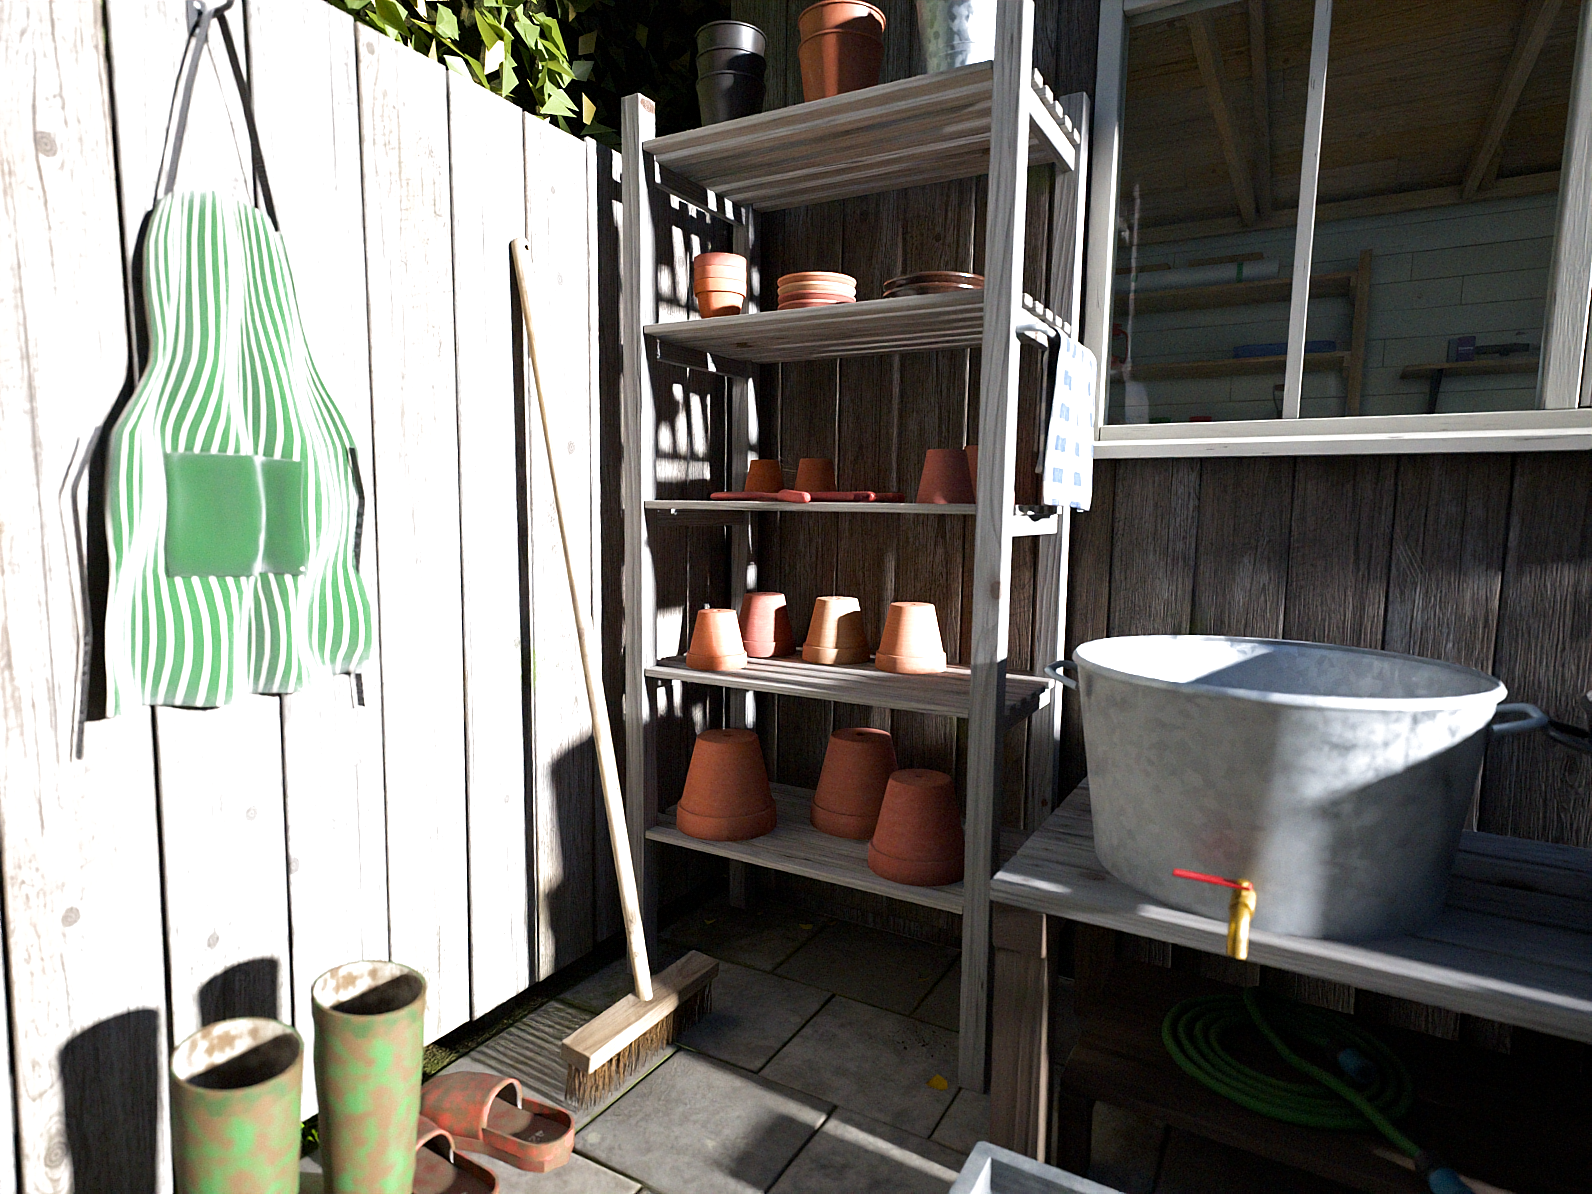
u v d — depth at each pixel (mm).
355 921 1378
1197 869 1125
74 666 1052
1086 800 1571
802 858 1689
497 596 1570
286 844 1288
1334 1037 1389
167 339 1051
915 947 1963
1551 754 1437
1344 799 1040
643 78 2342
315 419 1235
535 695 1666
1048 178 1734
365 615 1298
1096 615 1756
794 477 2059
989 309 1367
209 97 1136
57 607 1034
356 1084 1031
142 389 1034
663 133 2429
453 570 1489
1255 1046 1384
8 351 984
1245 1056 1359
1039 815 1767
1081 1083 1289
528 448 1611
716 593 2139
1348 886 1064
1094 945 1686
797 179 1797
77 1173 1092
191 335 1087
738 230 1990
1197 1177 1313
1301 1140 1183
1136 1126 1414
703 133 1593
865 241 1928
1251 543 1615
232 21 1155
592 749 1816
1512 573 1441
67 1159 1082
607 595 1813
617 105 2274
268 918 1263
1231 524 1628
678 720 2042
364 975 1126
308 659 1249
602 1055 1414
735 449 2041
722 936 2002
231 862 1215
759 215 2005
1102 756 1237
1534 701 1442
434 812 1488
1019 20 1312
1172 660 1497
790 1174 1300
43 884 1041
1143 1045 1380
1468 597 1470
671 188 1758
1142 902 1168
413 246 1390
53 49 1005
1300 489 1572
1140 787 1169
